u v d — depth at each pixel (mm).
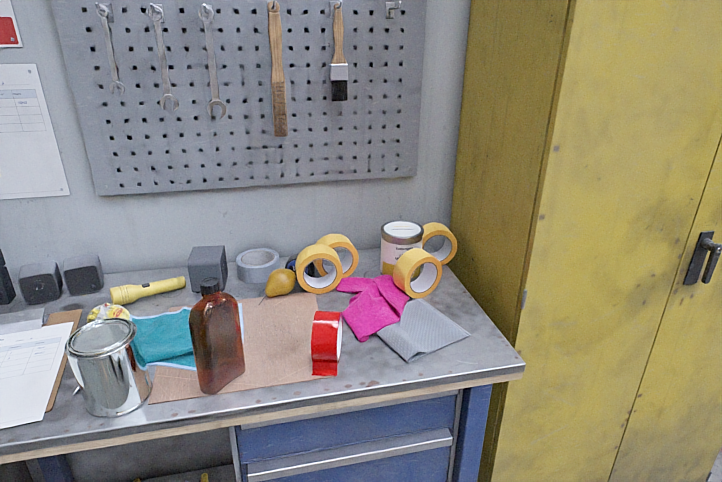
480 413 1073
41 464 1395
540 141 957
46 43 1032
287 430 1004
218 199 1258
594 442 1365
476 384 963
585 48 863
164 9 1036
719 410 1438
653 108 947
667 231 1091
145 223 1242
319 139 1231
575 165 962
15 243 1190
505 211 1116
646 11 859
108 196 1193
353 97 1226
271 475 1006
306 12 1120
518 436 1278
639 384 1306
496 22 1080
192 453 1597
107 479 1563
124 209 1215
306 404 882
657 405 1358
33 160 1119
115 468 1552
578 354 1196
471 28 1200
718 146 1024
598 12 840
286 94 1166
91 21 1016
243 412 856
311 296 1176
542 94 936
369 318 1060
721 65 941
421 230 1225
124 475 1572
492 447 1305
